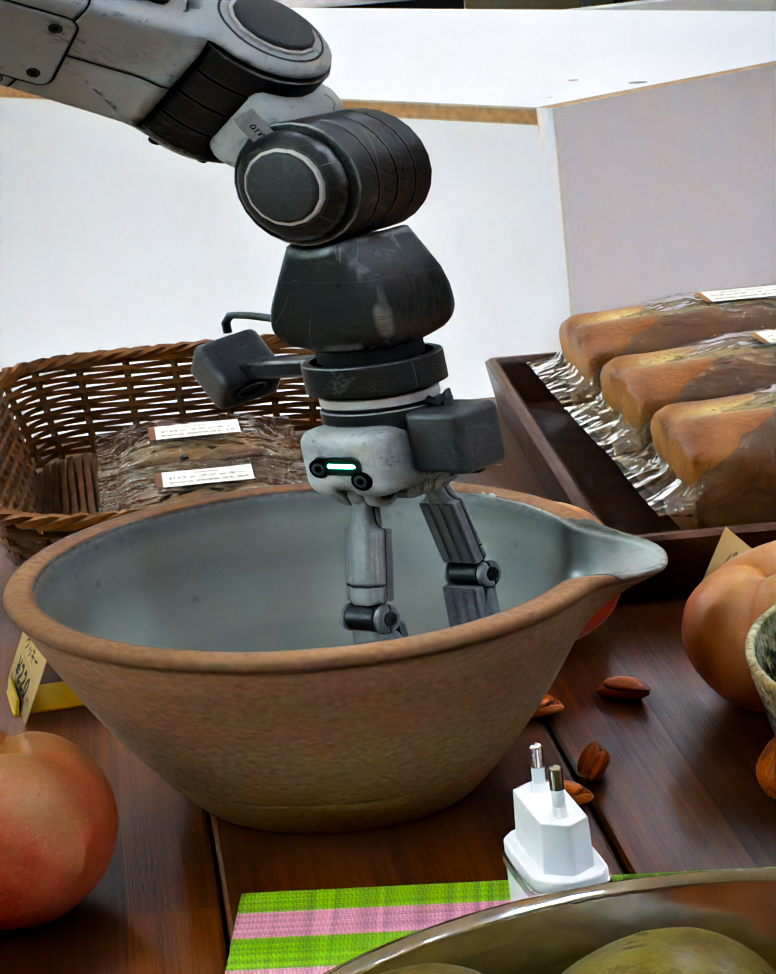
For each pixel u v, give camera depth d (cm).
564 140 170.1
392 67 202.6
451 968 52.2
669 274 181.4
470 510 86.8
